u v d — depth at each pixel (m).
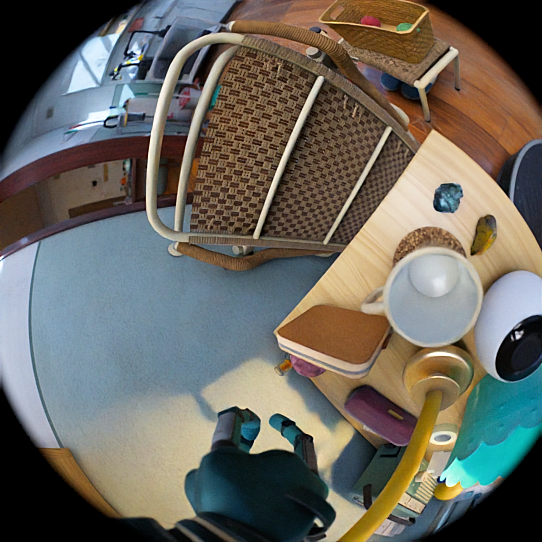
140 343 0.270
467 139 0.350
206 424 0.231
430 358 0.156
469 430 0.075
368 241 0.217
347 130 0.321
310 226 0.504
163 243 0.446
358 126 0.317
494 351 0.068
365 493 0.132
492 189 0.094
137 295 0.326
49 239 0.236
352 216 0.531
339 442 0.279
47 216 1.301
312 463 0.093
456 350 0.136
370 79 0.498
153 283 0.363
